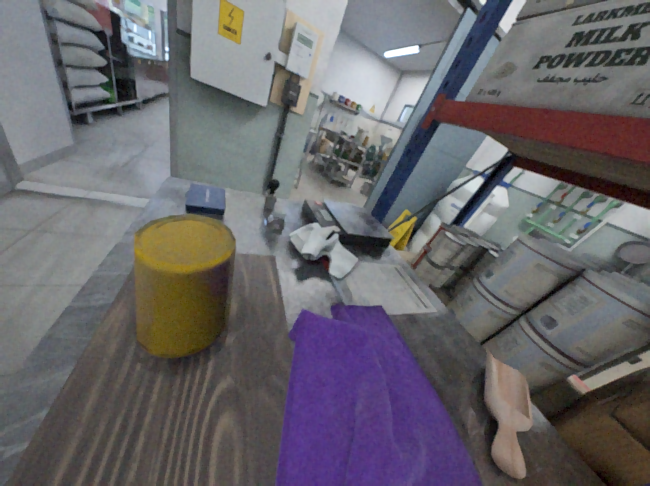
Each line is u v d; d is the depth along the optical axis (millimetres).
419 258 824
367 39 4869
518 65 440
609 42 332
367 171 6137
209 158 1538
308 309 326
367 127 6554
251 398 208
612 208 1551
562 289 445
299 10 1225
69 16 2038
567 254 506
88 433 155
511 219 2090
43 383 168
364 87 5836
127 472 148
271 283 342
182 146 1441
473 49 525
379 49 5127
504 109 444
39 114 1488
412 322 389
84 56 2276
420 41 3982
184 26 1122
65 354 186
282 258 407
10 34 1241
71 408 162
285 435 192
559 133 364
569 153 522
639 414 287
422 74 5237
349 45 5157
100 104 2640
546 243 530
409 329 371
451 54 1592
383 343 321
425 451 219
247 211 506
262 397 212
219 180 1654
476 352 384
